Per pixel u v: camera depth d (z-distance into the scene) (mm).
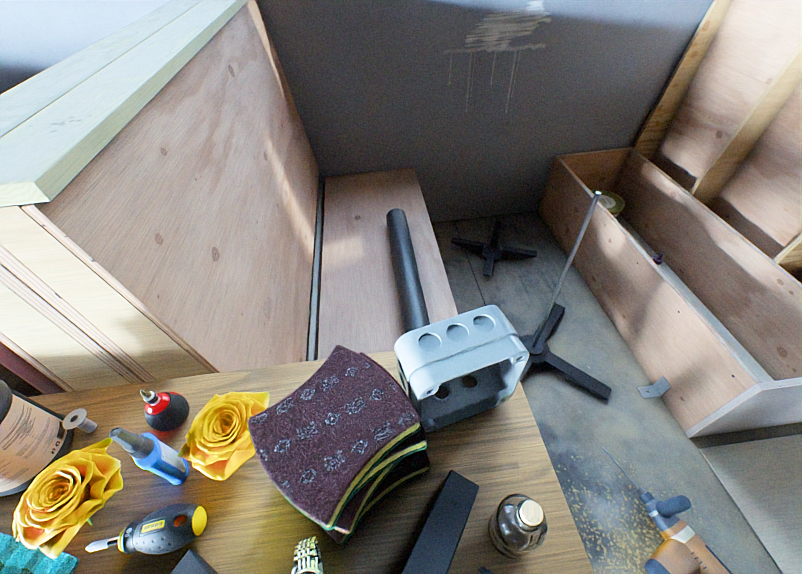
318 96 1418
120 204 415
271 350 740
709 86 1438
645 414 1177
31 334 436
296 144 1298
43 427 388
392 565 324
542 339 1343
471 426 406
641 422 1161
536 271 1650
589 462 1088
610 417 1177
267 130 1001
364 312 1092
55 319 422
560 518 342
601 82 1503
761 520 962
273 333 767
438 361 331
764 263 1182
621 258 1330
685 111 1558
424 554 298
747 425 1093
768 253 1294
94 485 348
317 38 1277
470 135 1608
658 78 1517
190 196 560
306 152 1435
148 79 483
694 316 1045
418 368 330
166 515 329
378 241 1319
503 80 1453
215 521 356
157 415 394
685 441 1114
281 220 966
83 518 332
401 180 1602
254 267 739
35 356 467
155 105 518
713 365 1002
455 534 314
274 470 293
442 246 1805
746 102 1307
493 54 1379
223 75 778
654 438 1125
